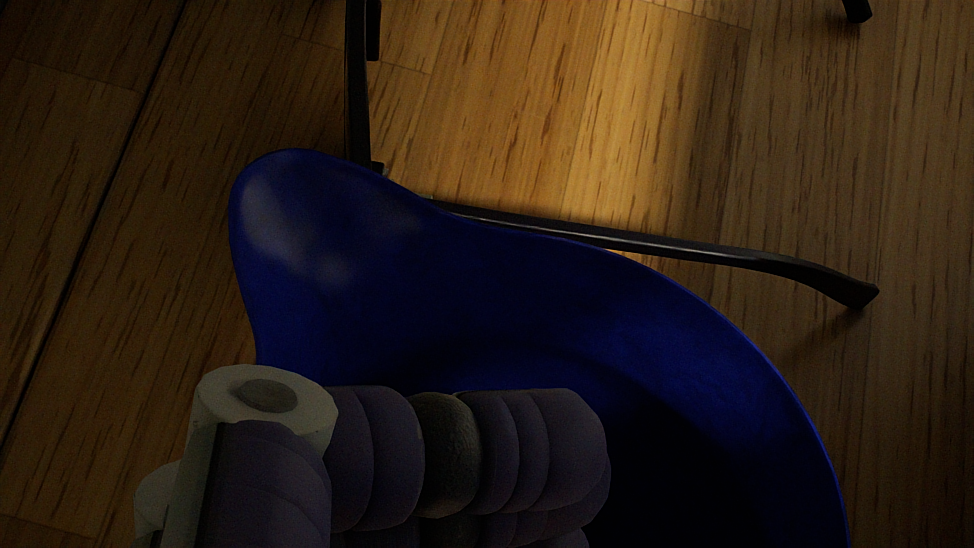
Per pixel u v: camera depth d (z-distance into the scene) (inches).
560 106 17.80
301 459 5.95
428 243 10.89
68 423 14.99
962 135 18.45
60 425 14.97
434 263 10.96
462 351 11.85
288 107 17.25
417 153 17.18
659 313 11.10
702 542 12.67
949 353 16.86
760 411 10.92
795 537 10.73
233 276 16.07
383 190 10.82
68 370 15.27
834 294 16.25
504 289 11.14
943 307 17.16
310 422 6.19
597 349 11.52
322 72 17.56
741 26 18.82
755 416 10.97
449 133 17.38
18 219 16.04
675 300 10.97
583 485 6.90
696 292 16.79
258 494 5.61
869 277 17.22
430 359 11.88
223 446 5.89
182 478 5.75
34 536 14.39
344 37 17.86
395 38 17.96
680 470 12.42
